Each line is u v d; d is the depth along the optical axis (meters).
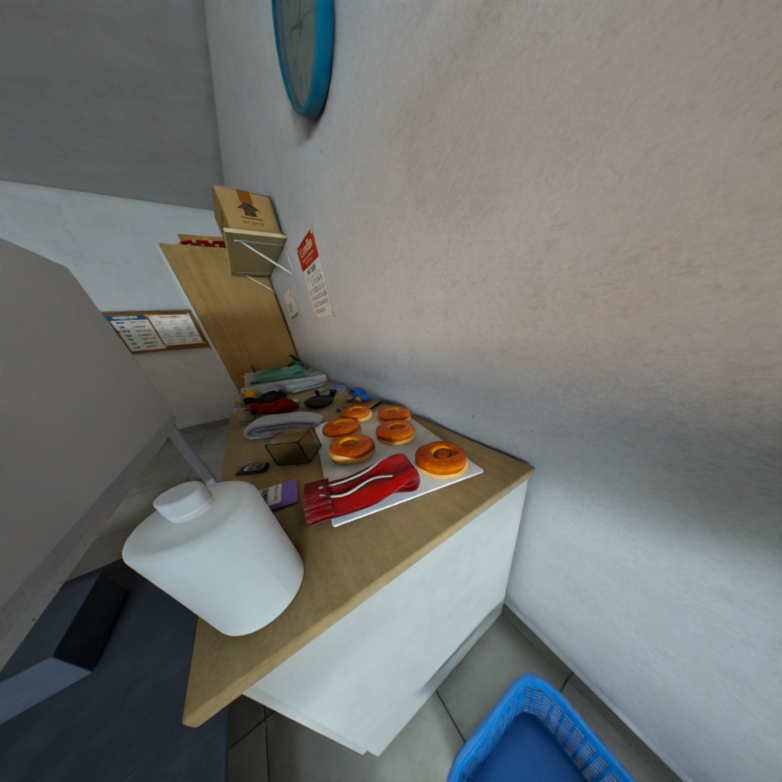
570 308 0.289
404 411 0.642
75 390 0.424
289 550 0.239
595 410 0.310
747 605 0.262
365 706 0.367
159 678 0.537
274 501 0.368
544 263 0.293
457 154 0.327
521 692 0.493
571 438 0.351
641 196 0.212
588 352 0.291
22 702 0.499
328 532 0.314
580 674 0.546
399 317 0.588
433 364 0.551
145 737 0.457
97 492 0.368
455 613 0.464
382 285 0.595
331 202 0.638
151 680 0.535
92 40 0.883
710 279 0.200
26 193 1.573
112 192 1.723
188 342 2.279
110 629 0.640
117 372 0.586
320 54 0.426
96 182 1.608
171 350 2.228
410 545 0.285
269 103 0.706
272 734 0.551
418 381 0.631
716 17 0.158
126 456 0.472
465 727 0.536
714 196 0.184
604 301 0.261
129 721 0.479
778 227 0.168
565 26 0.210
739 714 0.311
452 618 0.465
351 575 0.256
